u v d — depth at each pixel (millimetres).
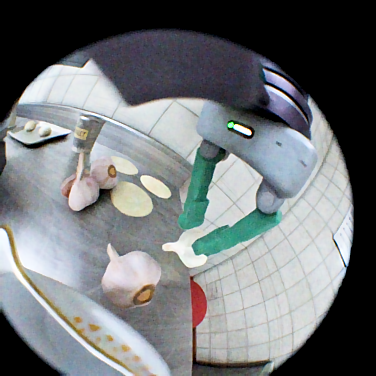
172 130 291
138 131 293
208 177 103
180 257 168
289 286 267
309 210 289
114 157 266
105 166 141
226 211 490
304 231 304
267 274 447
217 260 803
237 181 388
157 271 89
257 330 258
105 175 145
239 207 470
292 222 408
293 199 392
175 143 320
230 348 284
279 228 495
